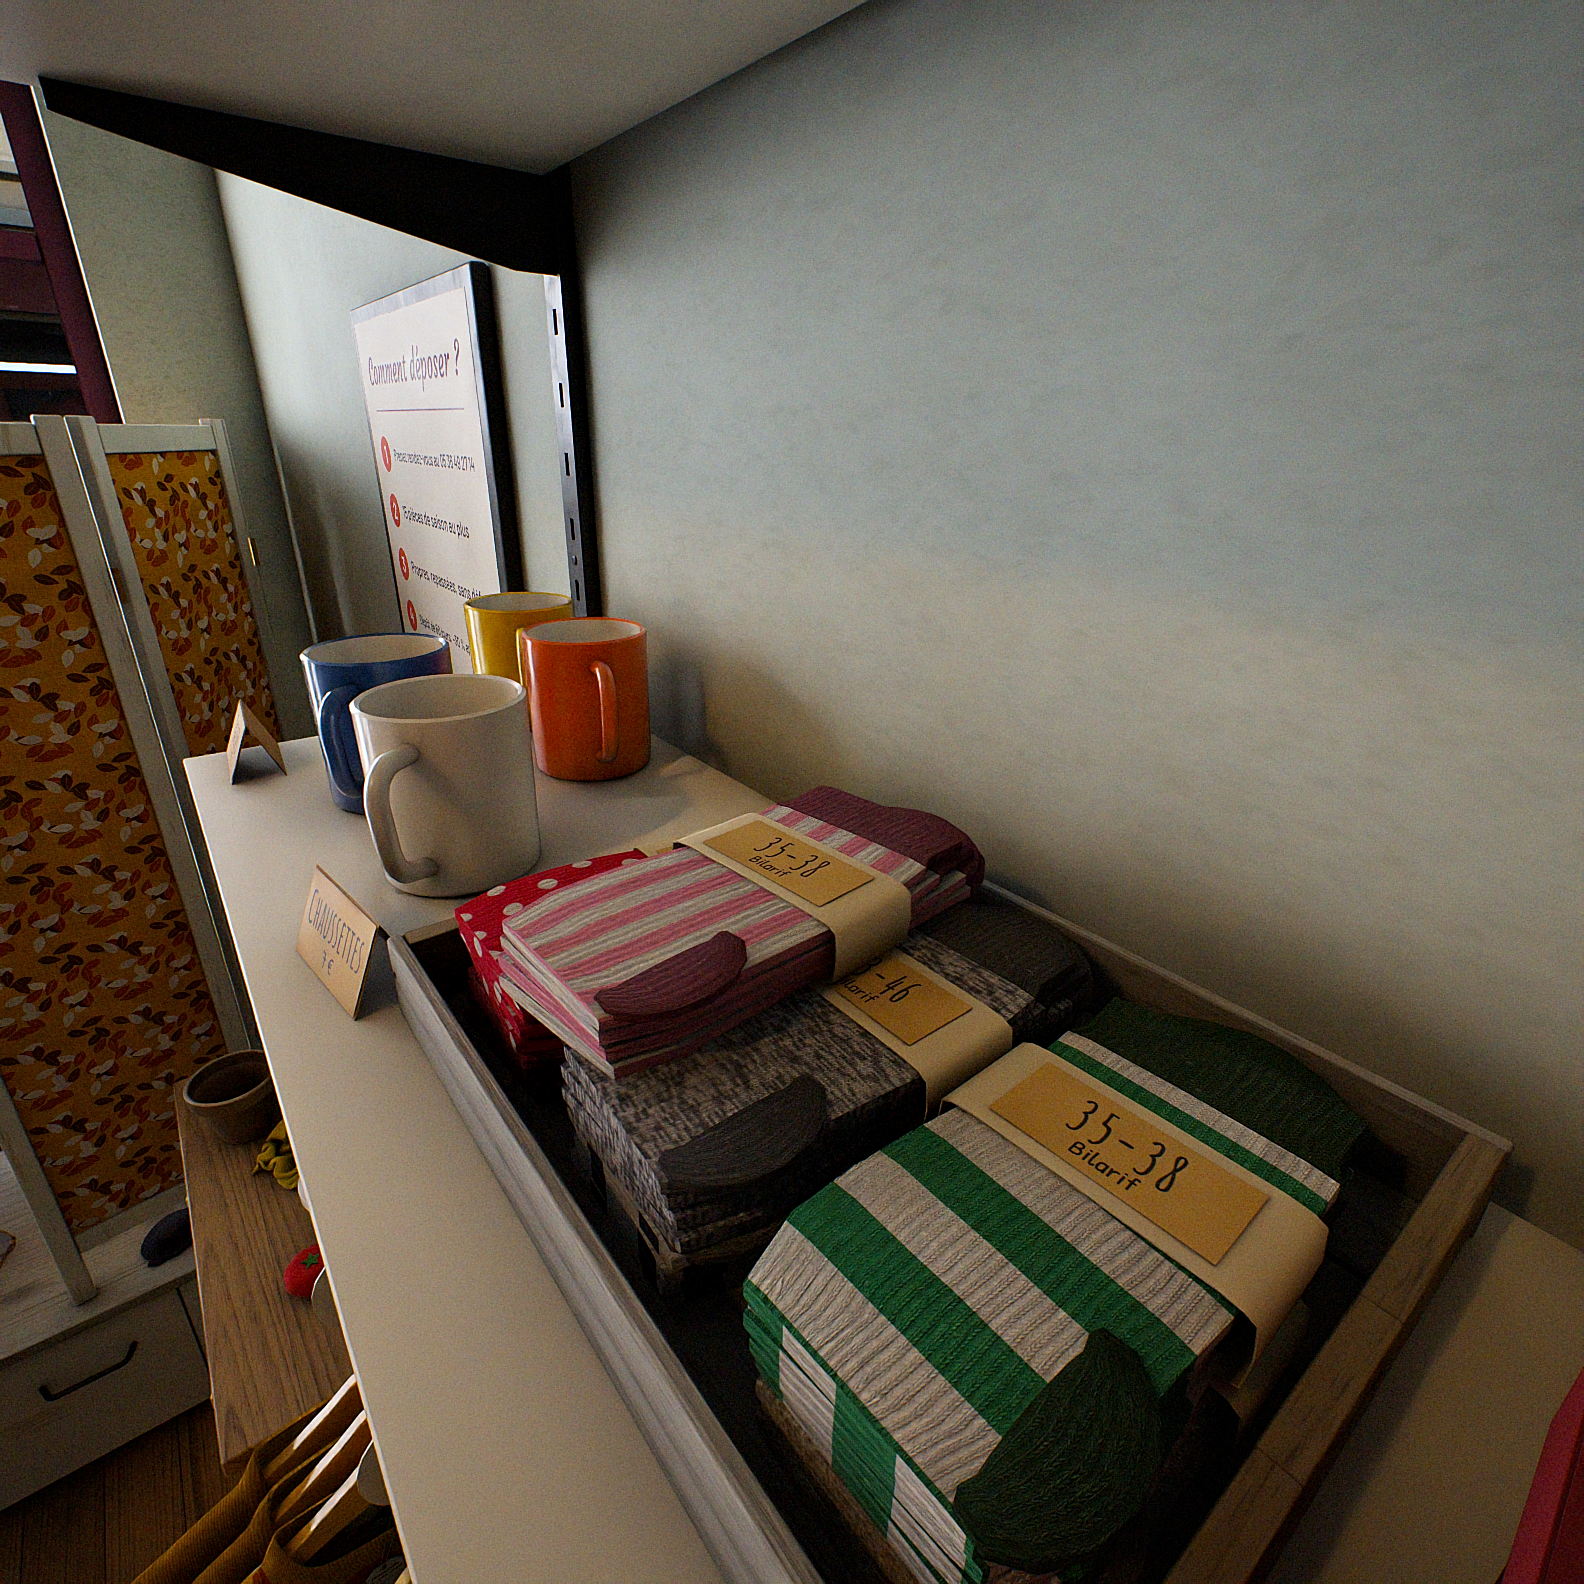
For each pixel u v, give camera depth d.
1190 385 0.296
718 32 0.375
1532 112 0.215
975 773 0.417
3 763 1.191
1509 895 0.256
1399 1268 0.202
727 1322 0.218
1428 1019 0.281
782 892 0.279
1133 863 0.357
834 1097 0.225
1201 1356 0.167
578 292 0.623
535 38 0.384
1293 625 0.287
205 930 1.433
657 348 0.557
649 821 0.508
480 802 0.407
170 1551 0.708
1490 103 0.221
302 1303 0.995
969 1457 0.145
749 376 0.488
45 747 1.219
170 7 0.363
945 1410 0.152
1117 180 0.300
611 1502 0.186
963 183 0.349
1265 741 0.303
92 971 1.340
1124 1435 0.149
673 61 0.405
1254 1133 0.217
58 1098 1.357
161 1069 1.453
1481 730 0.252
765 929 0.258
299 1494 0.712
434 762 0.390
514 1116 0.242
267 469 1.864
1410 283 0.242
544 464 0.740
